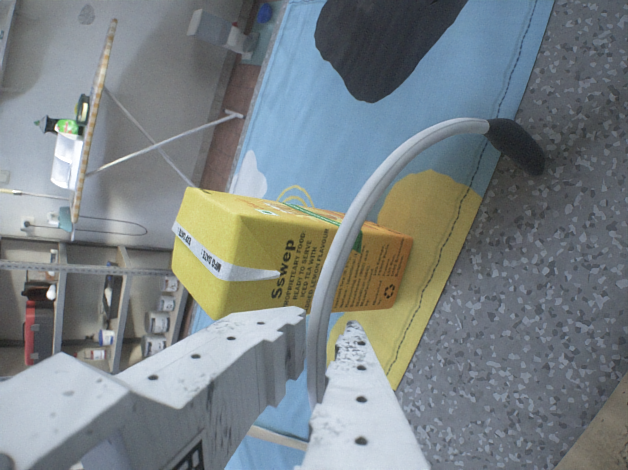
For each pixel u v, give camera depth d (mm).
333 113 249
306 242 146
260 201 172
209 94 2507
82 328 2601
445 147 181
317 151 258
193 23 2061
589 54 131
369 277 176
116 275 2297
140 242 2634
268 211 146
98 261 2498
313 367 84
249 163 330
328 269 81
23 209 2078
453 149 178
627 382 106
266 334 82
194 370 65
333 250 82
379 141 215
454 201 175
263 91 325
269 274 134
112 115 2196
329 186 245
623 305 117
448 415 166
